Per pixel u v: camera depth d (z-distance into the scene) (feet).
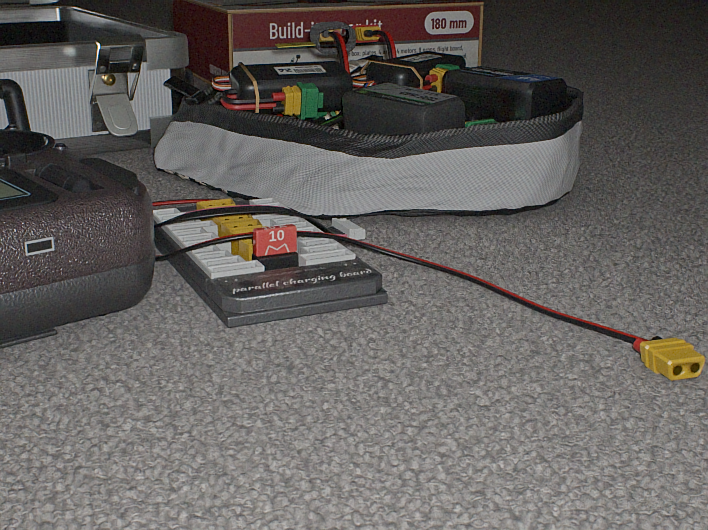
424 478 1.040
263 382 1.245
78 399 1.199
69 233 1.327
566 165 1.921
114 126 2.269
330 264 1.522
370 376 1.262
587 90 3.206
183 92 2.234
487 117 2.095
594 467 1.063
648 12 5.505
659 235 1.808
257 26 3.048
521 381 1.252
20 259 1.292
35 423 1.144
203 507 0.988
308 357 1.314
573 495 1.012
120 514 0.976
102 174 1.481
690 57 3.903
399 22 3.218
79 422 1.147
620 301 1.506
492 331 1.398
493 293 1.534
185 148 2.168
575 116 1.962
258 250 1.524
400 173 1.859
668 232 1.825
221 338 1.369
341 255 1.547
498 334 1.388
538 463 1.069
